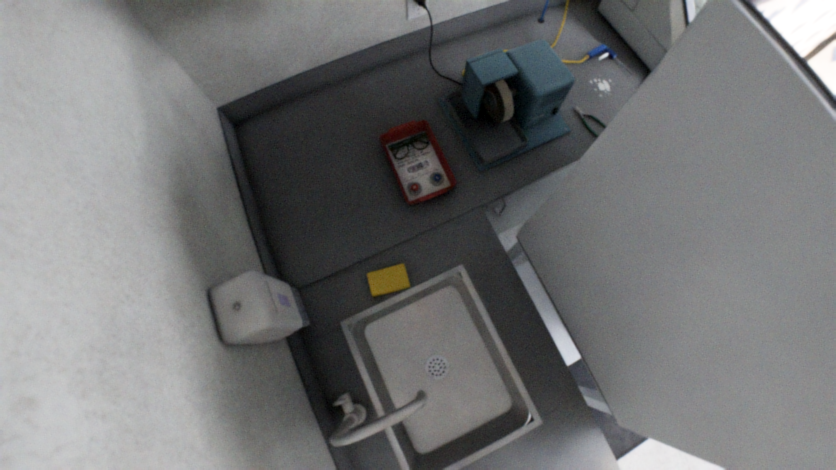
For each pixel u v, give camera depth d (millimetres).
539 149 1175
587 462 860
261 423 582
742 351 410
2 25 340
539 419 901
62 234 342
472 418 1079
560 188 718
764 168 307
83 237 373
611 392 861
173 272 536
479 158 1131
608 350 793
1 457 201
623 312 671
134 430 324
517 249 1164
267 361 724
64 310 307
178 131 765
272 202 1112
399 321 1183
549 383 933
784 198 297
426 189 1121
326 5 982
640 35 1246
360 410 895
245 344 666
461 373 1126
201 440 417
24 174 315
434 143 1161
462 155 1167
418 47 1295
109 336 352
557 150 1174
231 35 923
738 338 411
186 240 618
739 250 370
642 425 758
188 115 860
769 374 375
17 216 291
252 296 605
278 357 788
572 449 873
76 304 325
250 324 589
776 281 333
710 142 358
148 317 432
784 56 250
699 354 497
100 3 586
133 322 400
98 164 448
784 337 341
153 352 412
